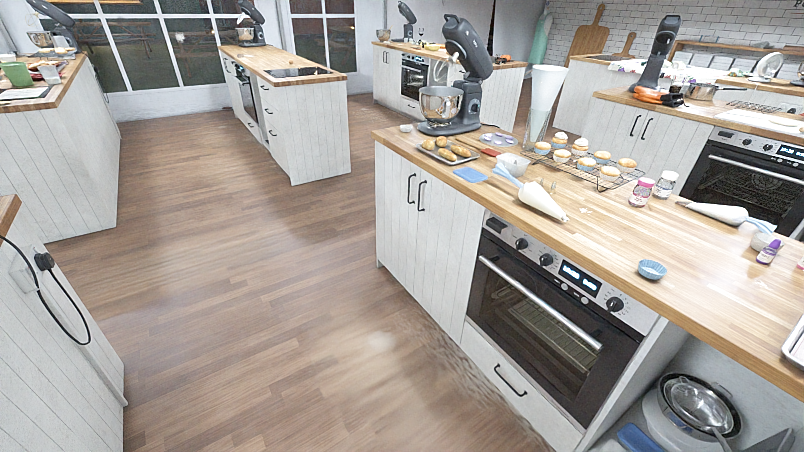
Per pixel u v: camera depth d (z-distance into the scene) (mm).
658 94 2492
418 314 1978
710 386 1309
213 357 1713
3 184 2172
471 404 1548
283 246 2476
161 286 2113
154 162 3616
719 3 5363
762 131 2013
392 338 1835
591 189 1308
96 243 2450
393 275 2126
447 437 1429
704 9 5523
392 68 5062
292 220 2762
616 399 1053
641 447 1267
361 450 1380
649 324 880
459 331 1663
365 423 1468
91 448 1136
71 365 1186
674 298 834
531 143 1710
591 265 955
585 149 1426
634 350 936
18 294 1023
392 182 1804
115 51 4324
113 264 2269
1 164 2125
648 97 2474
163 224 2669
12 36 3824
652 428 1297
